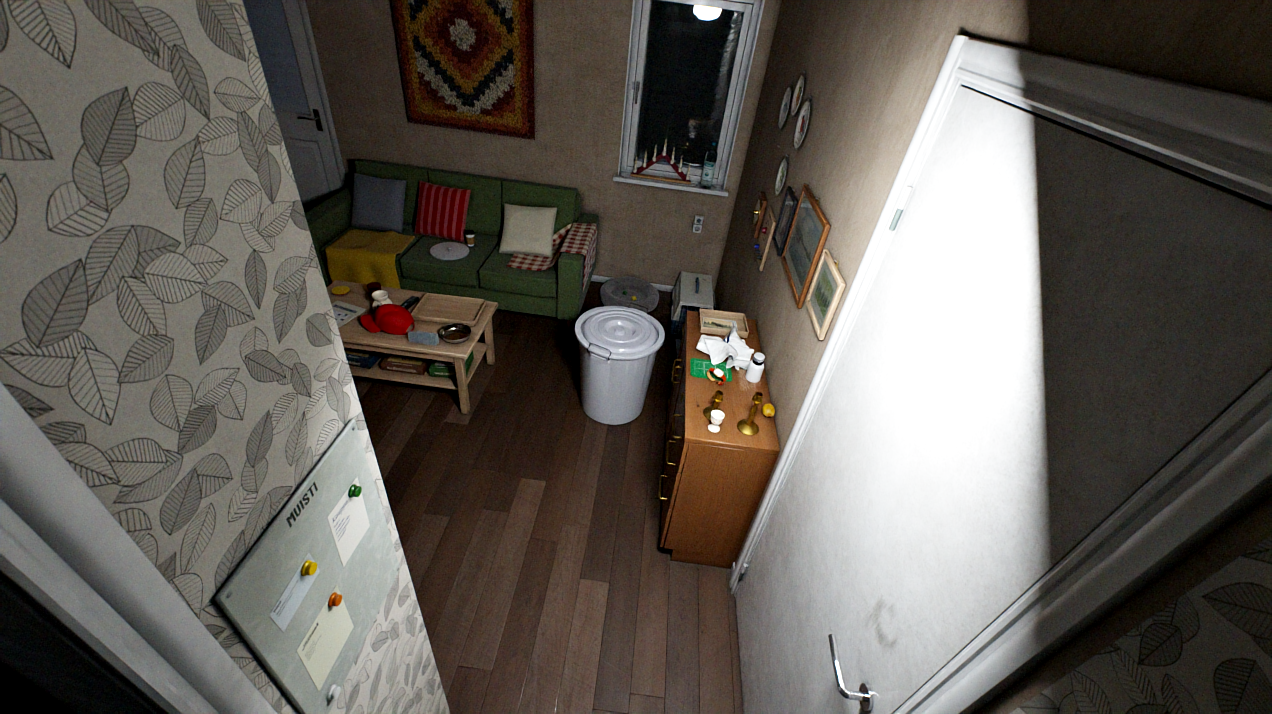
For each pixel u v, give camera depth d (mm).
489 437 2832
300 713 791
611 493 2621
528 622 2070
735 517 2127
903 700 935
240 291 563
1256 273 484
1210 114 525
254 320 590
